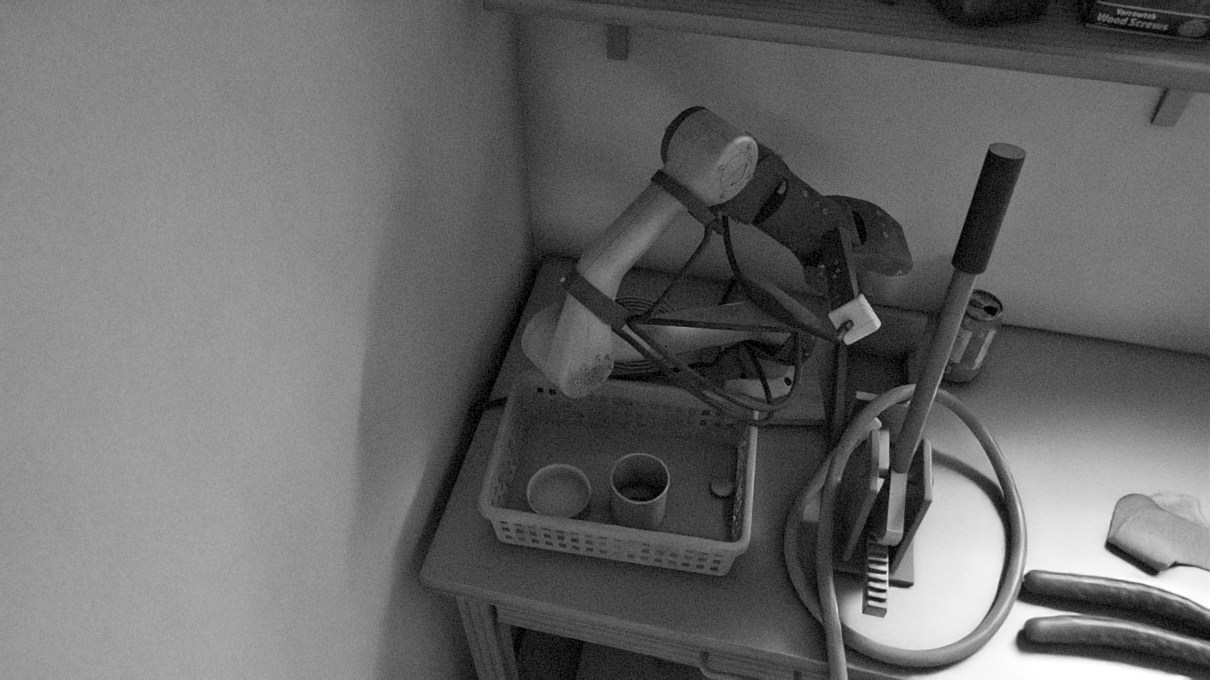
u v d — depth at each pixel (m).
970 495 1.045
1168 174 1.020
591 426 1.115
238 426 0.601
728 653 0.943
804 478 1.064
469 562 0.990
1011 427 1.113
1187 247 1.084
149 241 0.481
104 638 0.496
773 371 1.109
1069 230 1.105
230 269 0.562
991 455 1.046
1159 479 1.059
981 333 1.085
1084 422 1.118
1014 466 1.073
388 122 0.760
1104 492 1.047
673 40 1.042
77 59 0.410
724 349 1.094
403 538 0.971
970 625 0.935
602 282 0.772
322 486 0.747
